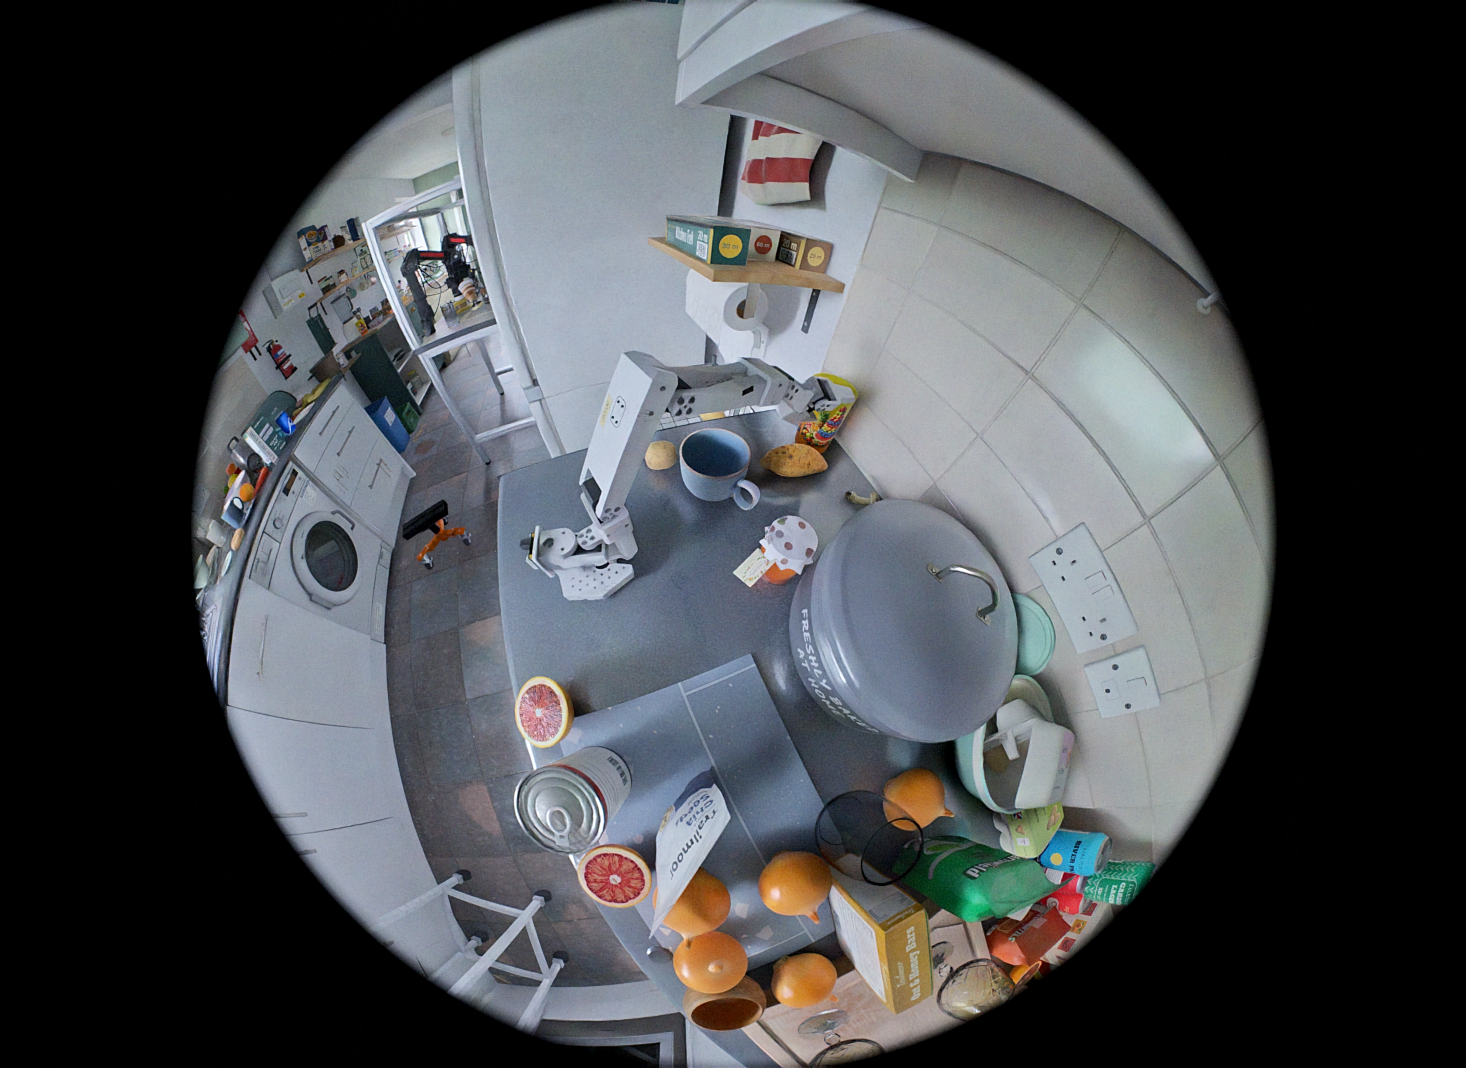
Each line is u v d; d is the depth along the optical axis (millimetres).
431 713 783
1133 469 126
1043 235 110
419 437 1550
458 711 829
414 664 862
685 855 131
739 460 416
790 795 244
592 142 259
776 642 336
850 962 100
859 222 295
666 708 281
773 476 470
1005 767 215
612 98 179
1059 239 98
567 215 386
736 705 292
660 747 259
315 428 505
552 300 546
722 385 234
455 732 779
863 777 259
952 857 149
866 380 430
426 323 762
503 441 1606
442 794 612
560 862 611
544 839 123
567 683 278
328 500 628
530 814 132
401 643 886
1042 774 143
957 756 236
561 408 827
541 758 229
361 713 521
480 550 1219
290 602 334
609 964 352
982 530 322
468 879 409
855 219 297
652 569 364
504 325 530
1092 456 166
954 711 190
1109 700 149
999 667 205
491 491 1403
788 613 357
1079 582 197
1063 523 214
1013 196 107
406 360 1391
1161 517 104
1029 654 264
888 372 384
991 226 151
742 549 395
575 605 325
